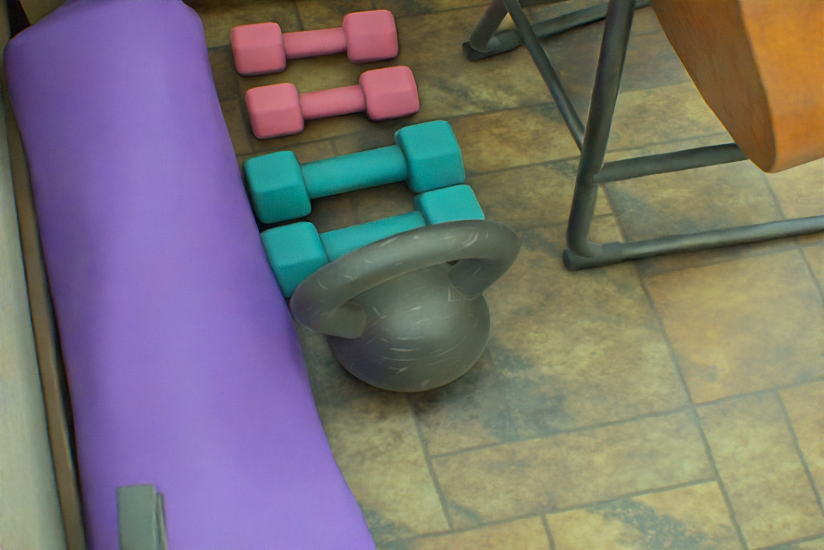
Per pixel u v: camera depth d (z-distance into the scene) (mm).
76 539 967
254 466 950
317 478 976
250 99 1181
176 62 1097
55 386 1030
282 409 1004
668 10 1090
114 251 1013
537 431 1072
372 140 1216
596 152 1028
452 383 1094
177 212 1031
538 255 1154
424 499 1043
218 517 907
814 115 907
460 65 1259
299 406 1019
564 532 1029
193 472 923
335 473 998
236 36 1216
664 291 1136
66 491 986
